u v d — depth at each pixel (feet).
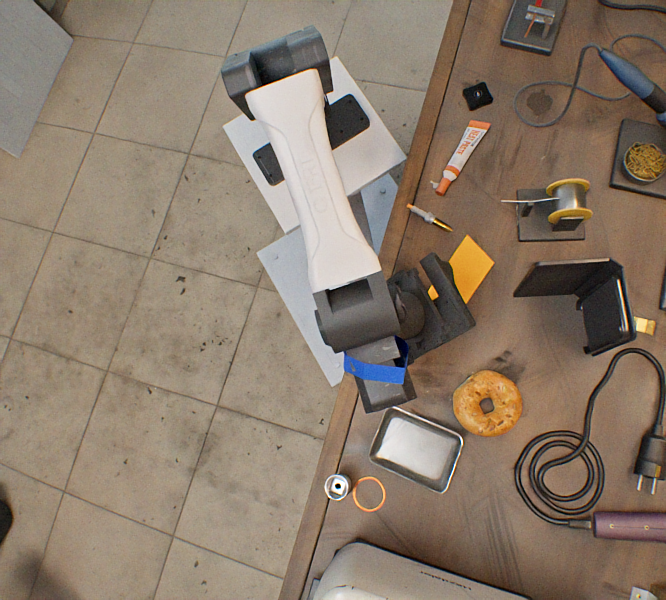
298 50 1.448
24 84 6.454
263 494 5.242
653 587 2.076
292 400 5.413
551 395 2.341
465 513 2.283
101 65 6.778
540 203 2.521
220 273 5.861
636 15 2.702
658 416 2.199
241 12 6.637
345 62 6.241
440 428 2.322
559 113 2.639
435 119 2.732
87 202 6.326
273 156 2.946
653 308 2.361
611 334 2.073
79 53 6.887
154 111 6.483
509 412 2.272
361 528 2.331
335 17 6.409
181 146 6.310
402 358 1.808
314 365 5.463
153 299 5.906
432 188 2.648
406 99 6.012
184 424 5.525
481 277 2.482
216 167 6.177
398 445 2.375
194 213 6.081
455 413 2.321
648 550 2.140
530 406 2.344
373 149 2.901
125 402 5.677
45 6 6.971
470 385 2.311
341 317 1.543
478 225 2.568
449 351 2.450
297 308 5.587
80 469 5.579
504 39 2.722
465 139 2.635
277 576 5.061
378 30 6.275
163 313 5.850
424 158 2.693
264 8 6.597
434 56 6.084
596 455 2.238
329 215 1.509
